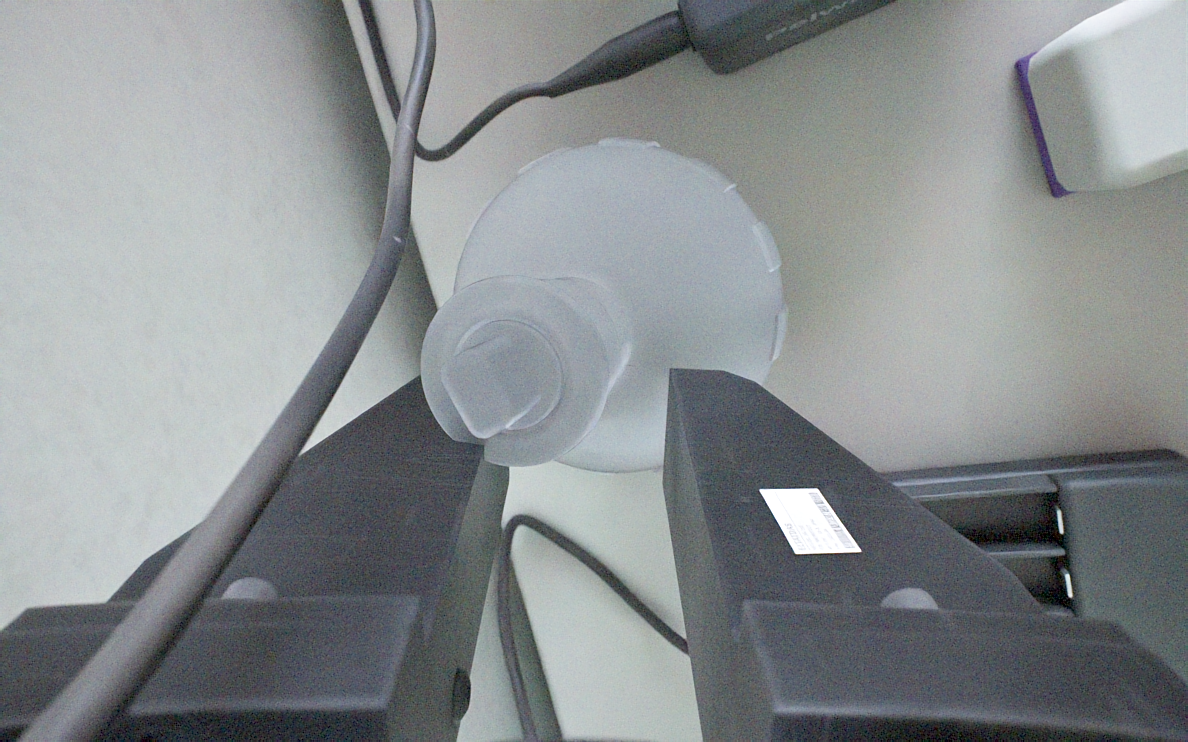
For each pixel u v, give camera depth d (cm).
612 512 24.7
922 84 20.0
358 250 27.2
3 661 6.4
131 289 18.0
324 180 26.2
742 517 9.6
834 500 10.0
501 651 30.9
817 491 10.2
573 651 26.1
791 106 20.8
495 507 12.7
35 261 16.1
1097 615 19.6
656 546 24.5
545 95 20.3
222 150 21.9
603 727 26.4
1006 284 20.5
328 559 8.6
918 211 20.6
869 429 22.1
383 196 29.7
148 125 19.6
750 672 6.9
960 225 20.4
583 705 26.4
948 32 19.6
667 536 24.4
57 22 18.1
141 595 8.1
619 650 25.6
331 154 27.0
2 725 5.9
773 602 7.2
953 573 8.7
